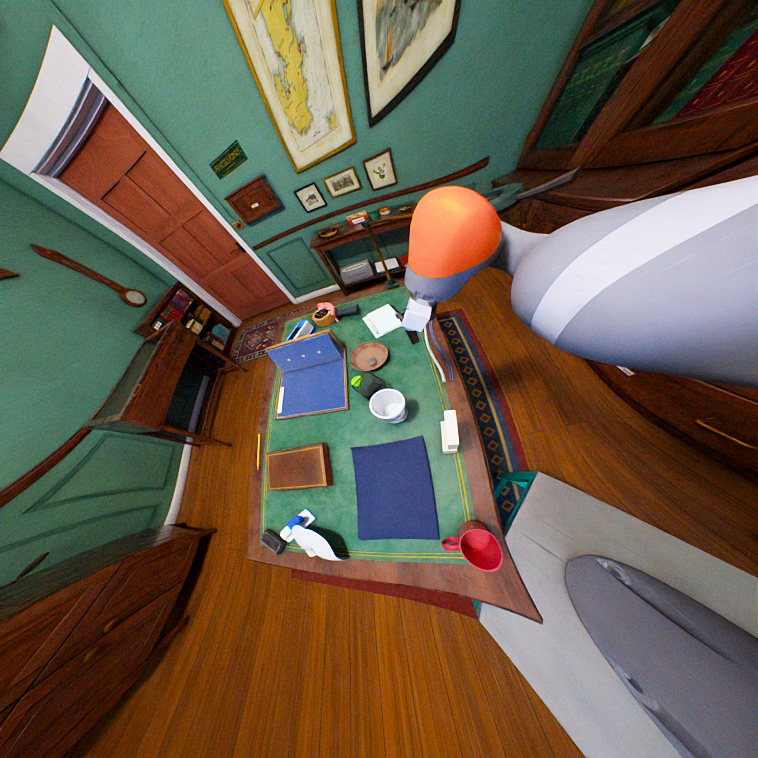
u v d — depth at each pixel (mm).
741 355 128
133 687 1126
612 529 421
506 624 409
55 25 1028
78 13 1003
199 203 1499
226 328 2746
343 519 565
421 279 328
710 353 129
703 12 760
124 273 1726
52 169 1367
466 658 746
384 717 769
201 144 1189
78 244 1528
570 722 368
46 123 1200
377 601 886
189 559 1170
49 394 1218
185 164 1248
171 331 1514
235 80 1041
